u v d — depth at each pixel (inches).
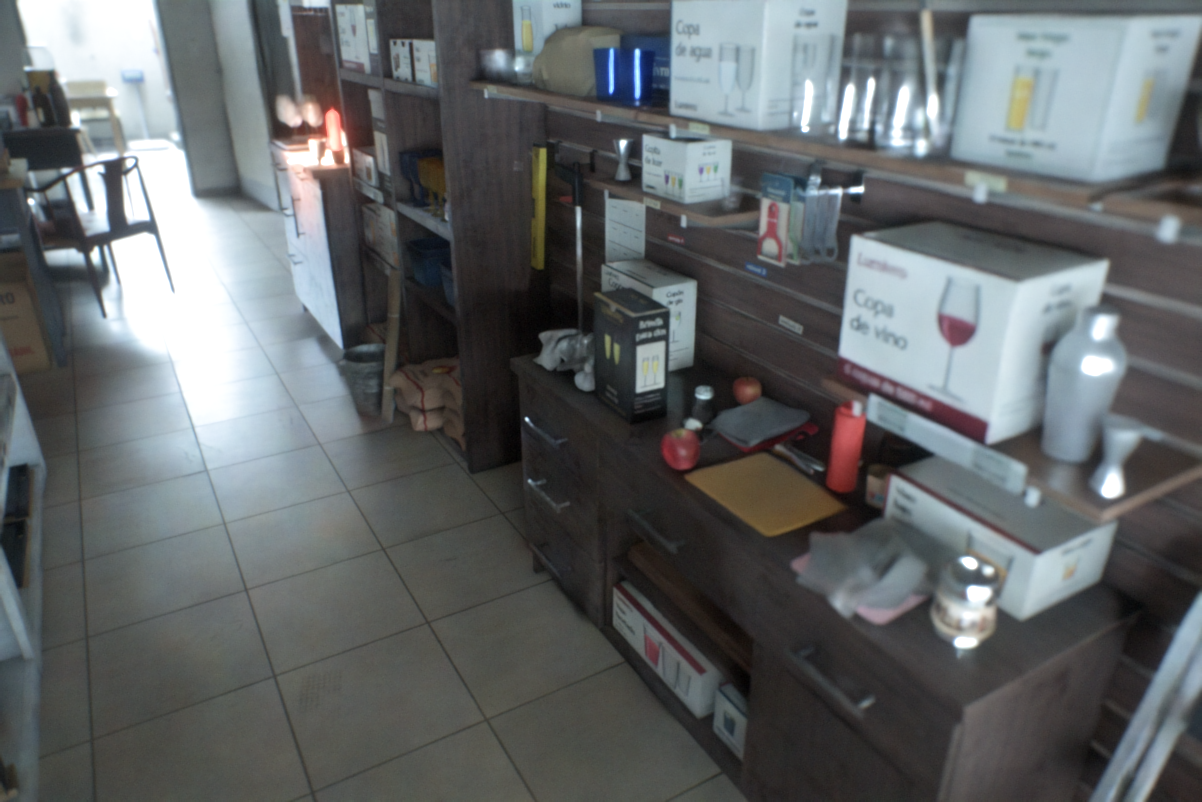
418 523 107.72
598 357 76.08
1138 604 51.23
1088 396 44.25
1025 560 48.70
